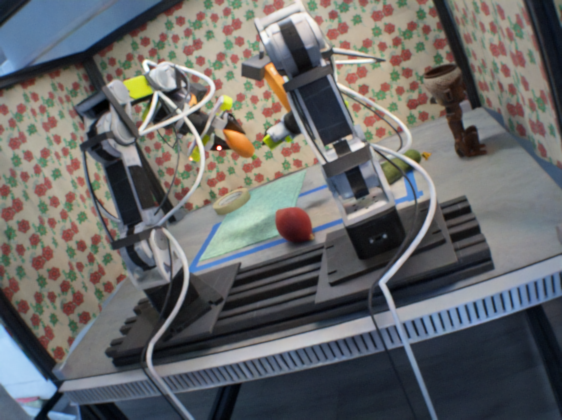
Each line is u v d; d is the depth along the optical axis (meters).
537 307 1.093
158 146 1.431
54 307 0.971
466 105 1.178
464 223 0.644
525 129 0.862
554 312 1.310
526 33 0.615
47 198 1.045
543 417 1.007
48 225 1.033
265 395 1.628
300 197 1.172
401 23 1.152
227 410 1.348
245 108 1.338
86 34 1.331
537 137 0.760
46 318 0.931
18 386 2.268
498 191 0.754
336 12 1.168
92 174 1.219
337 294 0.625
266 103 1.317
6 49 1.386
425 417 1.222
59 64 1.152
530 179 0.735
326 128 0.637
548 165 1.293
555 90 0.455
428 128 1.208
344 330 0.627
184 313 0.755
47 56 1.381
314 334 0.650
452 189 0.841
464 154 0.919
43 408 1.270
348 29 1.185
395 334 0.602
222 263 1.018
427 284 0.607
